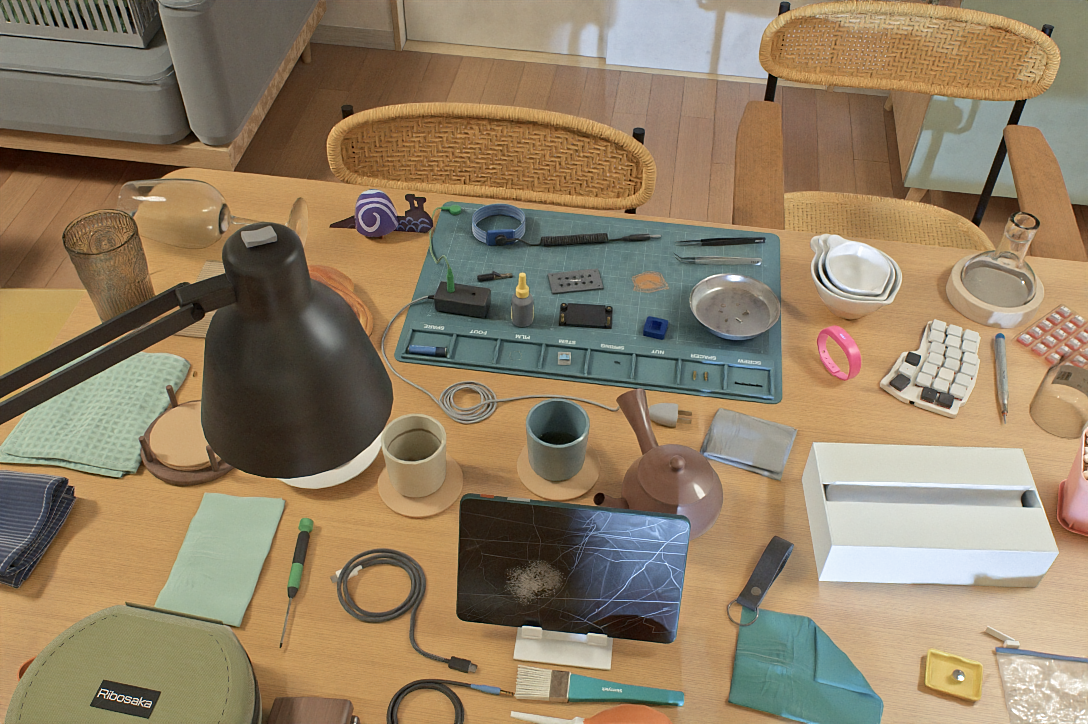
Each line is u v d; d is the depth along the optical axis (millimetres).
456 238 1390
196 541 1064
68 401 1182
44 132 2418
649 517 929
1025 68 1719
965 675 981
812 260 1289
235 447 754
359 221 1368
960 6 2131
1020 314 1278
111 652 909
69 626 1004
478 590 976
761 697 961
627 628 976
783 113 2869
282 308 704
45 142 2467
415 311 1297
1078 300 1330
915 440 1173
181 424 1149
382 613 1013
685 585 1044
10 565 1024
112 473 1121
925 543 1007
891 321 1300
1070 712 960
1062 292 1340
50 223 2515
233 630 1004
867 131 2818
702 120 2842
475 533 953
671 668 984
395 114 1491
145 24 2352
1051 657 993
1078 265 1375
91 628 924
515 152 1530
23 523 1056
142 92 2284
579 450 1085
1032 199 1634
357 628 1007
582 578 960
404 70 2988
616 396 1211
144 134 2367
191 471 1119
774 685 970
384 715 949
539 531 945
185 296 688
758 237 1386
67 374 670
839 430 1181
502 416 1188
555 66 3013
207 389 752
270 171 2664
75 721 867
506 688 968
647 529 934
